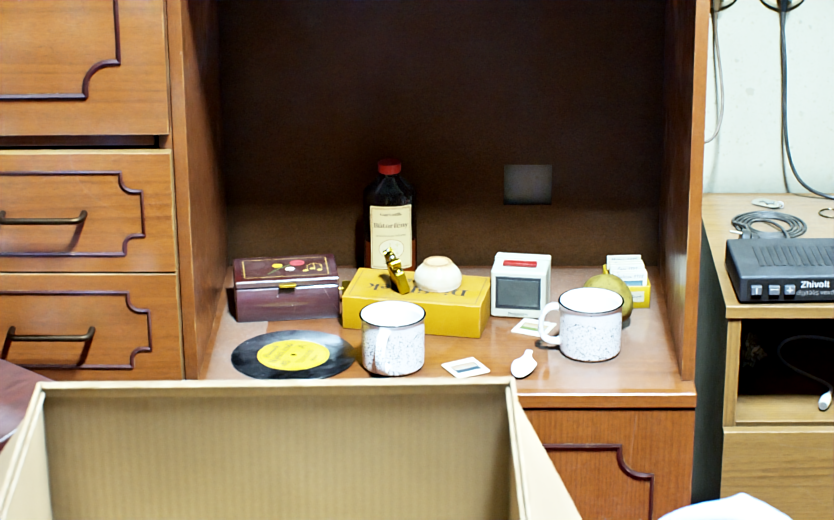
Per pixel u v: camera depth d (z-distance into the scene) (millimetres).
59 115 2829
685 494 3000
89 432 1784
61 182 2864
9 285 2923
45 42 2791
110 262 2907
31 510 1716
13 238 2896
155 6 2770
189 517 1818
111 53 2795
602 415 2956
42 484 1769
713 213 3230
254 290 3153
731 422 2979
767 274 2901
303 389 1768
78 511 1812
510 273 3151
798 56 3239
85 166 2855
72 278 2917
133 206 2875
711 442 3114
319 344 3089
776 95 3264
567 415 2958
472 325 3106
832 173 3309
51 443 1787
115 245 2897
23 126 2836
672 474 2989
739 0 3209
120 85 2811
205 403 1775
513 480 1758
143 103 2820
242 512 1816
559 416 2958
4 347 2958
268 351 3068
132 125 2832
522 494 1600
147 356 2958
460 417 1783
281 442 1789
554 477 1776
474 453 1796
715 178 3317
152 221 2883
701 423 3250
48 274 2916
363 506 1813
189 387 1765
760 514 2011
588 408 2956
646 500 3005
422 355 3010
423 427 1786
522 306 3166
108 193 2869
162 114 2825
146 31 2783
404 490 1809
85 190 2868
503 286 3158
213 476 1803
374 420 1783
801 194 3303
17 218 2853
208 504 1814
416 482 1806
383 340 2948
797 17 3216
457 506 1815
